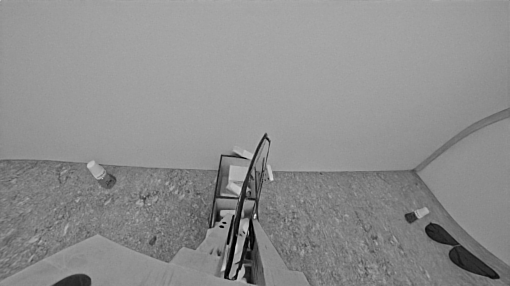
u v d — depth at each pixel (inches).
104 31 5.40
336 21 6.43
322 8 6.03
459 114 12.69
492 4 5.83
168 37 6.21
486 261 12.57
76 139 9.36
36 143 8.84
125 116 8.78
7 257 6.31
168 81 7.68
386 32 6.76
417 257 11.50
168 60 6.92
